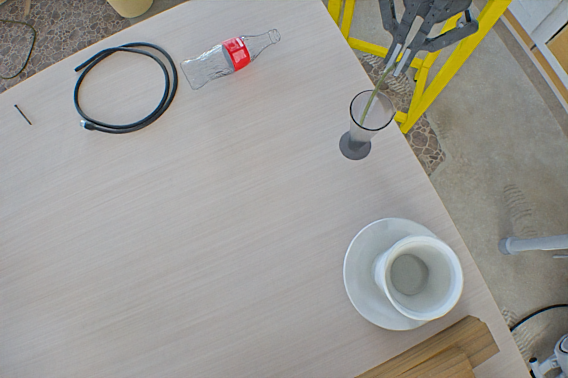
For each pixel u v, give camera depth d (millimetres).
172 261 481
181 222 495
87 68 560
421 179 501
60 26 1701
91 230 495
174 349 450
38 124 544
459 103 1516
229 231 489
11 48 1683
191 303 465
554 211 1377
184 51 569
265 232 488
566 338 1132
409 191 497
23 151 532
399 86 1543
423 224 484
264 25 577
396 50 377
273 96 542
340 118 529
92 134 535
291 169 511
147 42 577
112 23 1687
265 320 457
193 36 576
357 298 441
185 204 501
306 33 571
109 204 505
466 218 1383
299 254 478
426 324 449
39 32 1700
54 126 542
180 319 460
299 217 492
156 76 558
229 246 484
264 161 515
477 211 1389
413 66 1443
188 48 570
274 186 505
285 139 523
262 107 538
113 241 490
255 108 538
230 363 444
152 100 547
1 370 441
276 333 453
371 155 513
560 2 1192
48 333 457
